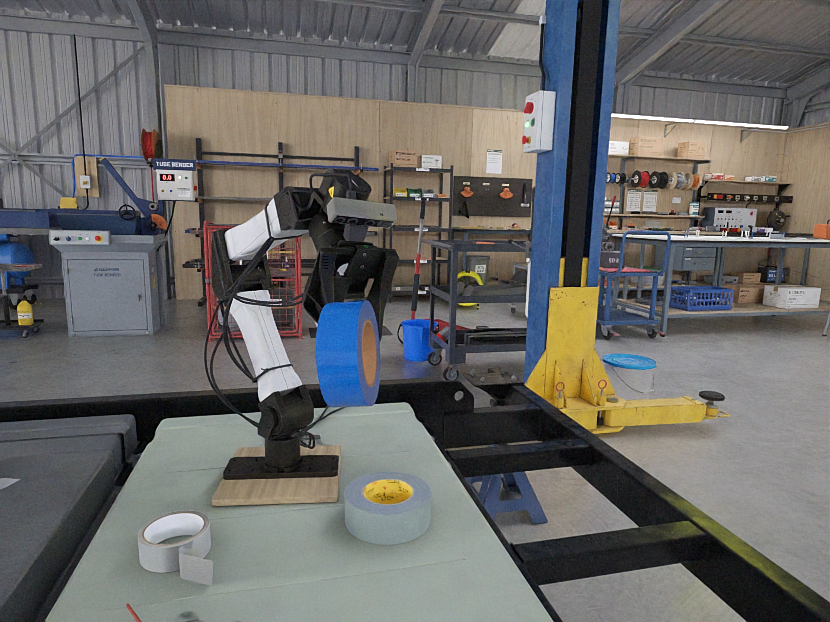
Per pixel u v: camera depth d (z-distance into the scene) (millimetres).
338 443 1137
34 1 5679
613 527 1869
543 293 2649
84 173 6129
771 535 1842
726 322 5755
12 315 5296
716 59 7387
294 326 4857
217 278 989
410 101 6678
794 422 2896
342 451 1099
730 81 7956
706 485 2182
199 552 745
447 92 7010
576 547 916
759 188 8060
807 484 2209
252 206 6437
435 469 1027
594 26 2454
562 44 2430
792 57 7414
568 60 2447
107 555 757
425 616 651
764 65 7601
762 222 8177
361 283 795
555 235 2579
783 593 817
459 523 848
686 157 7366
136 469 1012
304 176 6517
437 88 6976
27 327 4359
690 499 2069
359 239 736
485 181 7033
